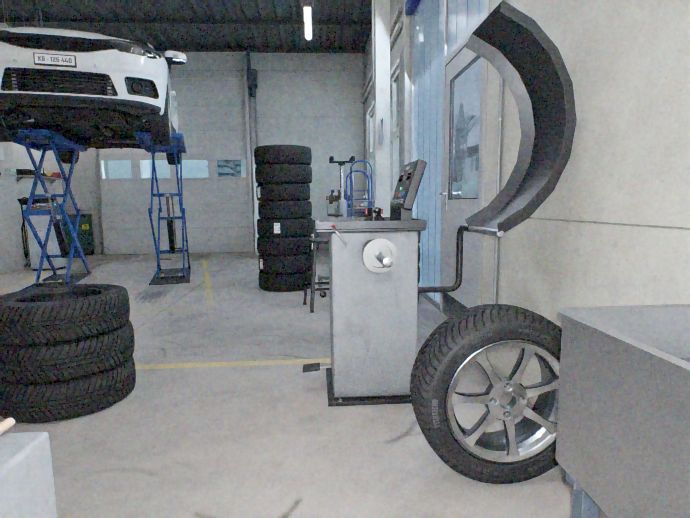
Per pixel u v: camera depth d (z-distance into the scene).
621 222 1.559
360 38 8.606
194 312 4.219
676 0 1.304
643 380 0.774
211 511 1.482
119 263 7.862
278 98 9.213
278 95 9.206
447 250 3.863
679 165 1.306
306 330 3.574
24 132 5.011
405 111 5.182
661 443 0.736
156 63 4.428
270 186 4.991
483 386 2.451
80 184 9.189
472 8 3.184
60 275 6.532
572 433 0.996
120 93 4.163
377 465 1.729
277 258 5.062
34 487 0.830
